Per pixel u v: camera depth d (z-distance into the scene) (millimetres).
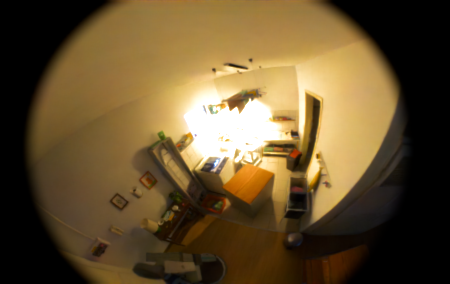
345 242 731
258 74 2399
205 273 1010
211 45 421
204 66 923
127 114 1188
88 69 152
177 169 1927
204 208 2437
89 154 784
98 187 850
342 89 517
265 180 1800
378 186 290
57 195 380
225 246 1559
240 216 2049
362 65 212
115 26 80
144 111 1410
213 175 2161
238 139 3218
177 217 1573
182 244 1622
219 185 2342
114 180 1052
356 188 428
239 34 327
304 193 1399
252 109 3139
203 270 1060
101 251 571
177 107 1968
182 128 2124
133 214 1210
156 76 682
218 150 3164
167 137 1706
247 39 396
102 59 160
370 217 422
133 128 1292
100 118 874
